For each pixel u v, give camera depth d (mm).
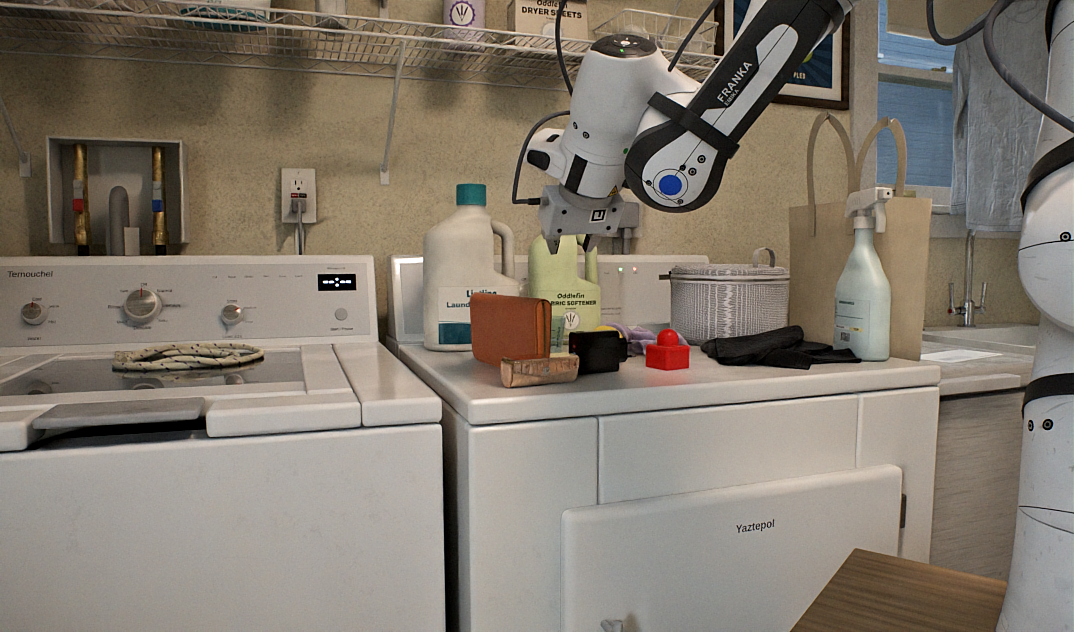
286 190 1483
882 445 1025
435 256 1196
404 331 1367
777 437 958
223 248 1479
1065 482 479
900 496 995
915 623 627
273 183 1504
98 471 710
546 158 853
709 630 898
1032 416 510
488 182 1663
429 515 832
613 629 805
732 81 659
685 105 747
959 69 1970
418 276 1406
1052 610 482
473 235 1206
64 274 1208
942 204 2220
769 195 1931
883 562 757
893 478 987
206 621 755
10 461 682
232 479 755
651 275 1580
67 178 1365
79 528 707
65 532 703
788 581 936
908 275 1398
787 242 1962
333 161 1542
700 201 734
